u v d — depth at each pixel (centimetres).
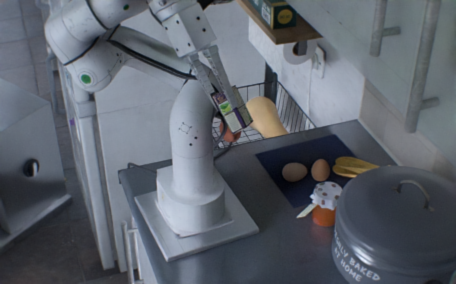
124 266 239.0
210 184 128.7
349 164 146.7
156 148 212.8
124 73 192.7
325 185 133.0
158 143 211.9
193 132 118.5
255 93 213.8
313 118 195.1
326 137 159.1
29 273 243.4
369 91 157.9
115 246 233.4
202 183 126.7
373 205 118.6
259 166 150.3
